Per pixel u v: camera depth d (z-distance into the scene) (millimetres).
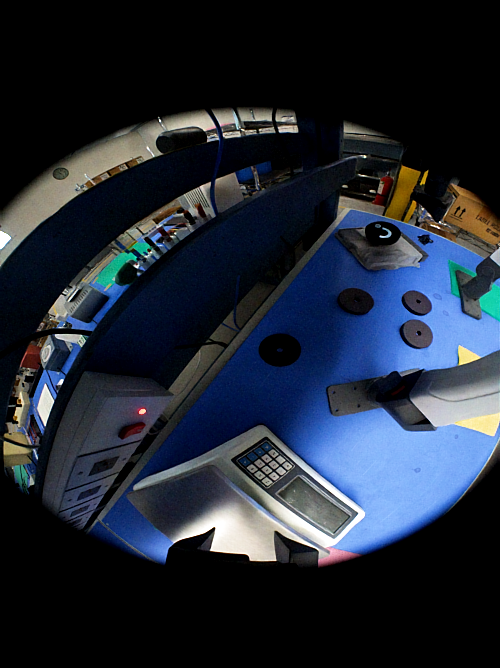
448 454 172
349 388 275
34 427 489
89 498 108
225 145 118
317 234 566
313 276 391
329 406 284
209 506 153
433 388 111
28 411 545
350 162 233
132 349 148
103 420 102
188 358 391
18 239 3866
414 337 275
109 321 116
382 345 299
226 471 195
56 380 543
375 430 245
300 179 167
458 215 266
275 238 230
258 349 355
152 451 318
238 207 144
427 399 112
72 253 111
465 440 169
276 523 126
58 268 108
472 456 143
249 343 364
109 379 124
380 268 350
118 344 132
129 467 456
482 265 176
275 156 183
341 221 455
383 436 236
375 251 349
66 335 494
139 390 142
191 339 360
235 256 190
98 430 100
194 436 314
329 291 367
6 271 66
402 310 312
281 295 389
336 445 253
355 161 249
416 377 150
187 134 233
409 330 282
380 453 223
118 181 90
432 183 139
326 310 353
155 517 150
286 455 224
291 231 414
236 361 355
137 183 105
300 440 272
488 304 240
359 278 363
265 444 232
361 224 433
